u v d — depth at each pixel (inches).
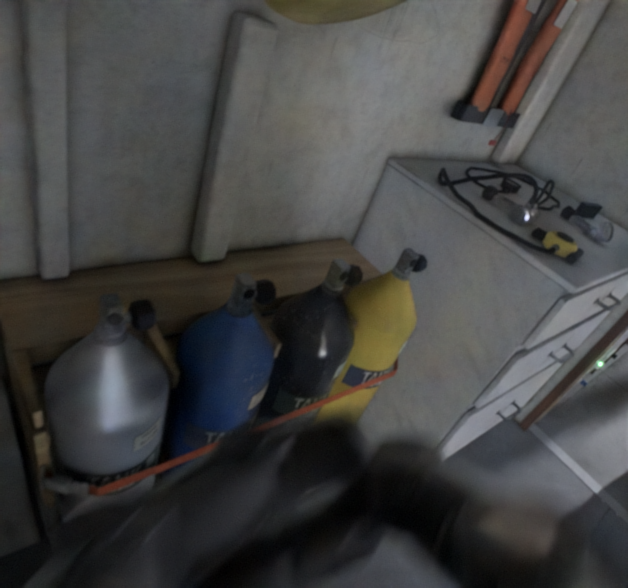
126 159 30.68
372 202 49.74
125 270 35.61
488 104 46.63
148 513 2.67
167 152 32.14
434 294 45.32
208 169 33.92
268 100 34.13
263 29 28.00
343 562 3.85
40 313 29.50
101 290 33.00
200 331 29.82
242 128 31.97
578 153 57.21
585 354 60.85
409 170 45.05
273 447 3.50
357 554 3.90
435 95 44.63
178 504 2.82
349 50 35.30
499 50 42.47
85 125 27.63
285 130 36.94
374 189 49.00
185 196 35.53
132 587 2.18
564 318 39.86
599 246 44.85
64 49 22.95
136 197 33.06
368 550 3.96
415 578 46.49
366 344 40.52
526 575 2.37
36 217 28.22
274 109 34.98
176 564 2.62
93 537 2.45
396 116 43.42
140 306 24.34
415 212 45.41
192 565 2.68
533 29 46.53
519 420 70.38
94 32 24.58
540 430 71.14
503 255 38.82
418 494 3.46
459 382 44.73
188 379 29.78
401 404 51.56
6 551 37.15
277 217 43.17
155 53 27.24
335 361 35.33
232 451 3.44
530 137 61.49
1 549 36.98
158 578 2.49
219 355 29.02
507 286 39.02
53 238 29.44
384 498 3.87
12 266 30.79
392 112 42.74
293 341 34.38
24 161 26.87
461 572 2.87
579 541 2.60
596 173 55.98
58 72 23.38
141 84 27.99
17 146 26.09
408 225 46.39
